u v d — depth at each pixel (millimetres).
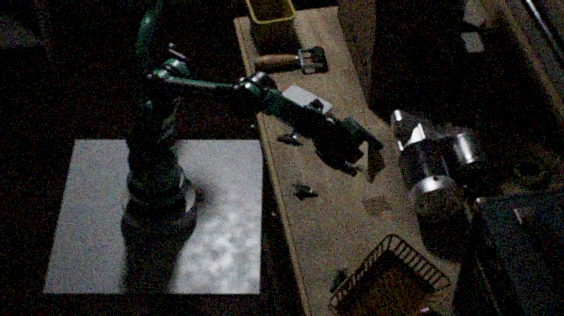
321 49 2060
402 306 1589
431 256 1711
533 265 1328
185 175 1932
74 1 3536
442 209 1720
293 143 1905
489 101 1948
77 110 3256
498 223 1380
